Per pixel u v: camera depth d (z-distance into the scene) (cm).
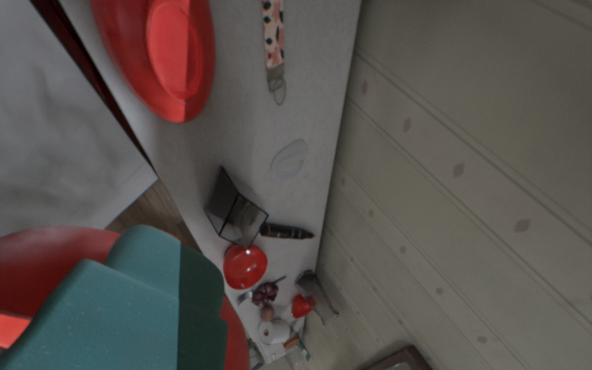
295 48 25.5
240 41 23.1
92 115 32.4
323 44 26.3
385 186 35.0
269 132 31.7
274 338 86.5
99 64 20.4
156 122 25.4
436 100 24.1
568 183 18.7
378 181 35.8
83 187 38.9
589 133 16.7
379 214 38.8
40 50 26.3
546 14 16.0
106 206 43.0
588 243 19.3
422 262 35.6
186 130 27.3
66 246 5.2
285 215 46.6
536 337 26.2
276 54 24.9
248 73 25.5
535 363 27.6
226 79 25.1
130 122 24.5
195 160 30.5
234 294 63.2
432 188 28.8
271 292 66.4
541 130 18.7
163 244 5.1
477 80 20.6
